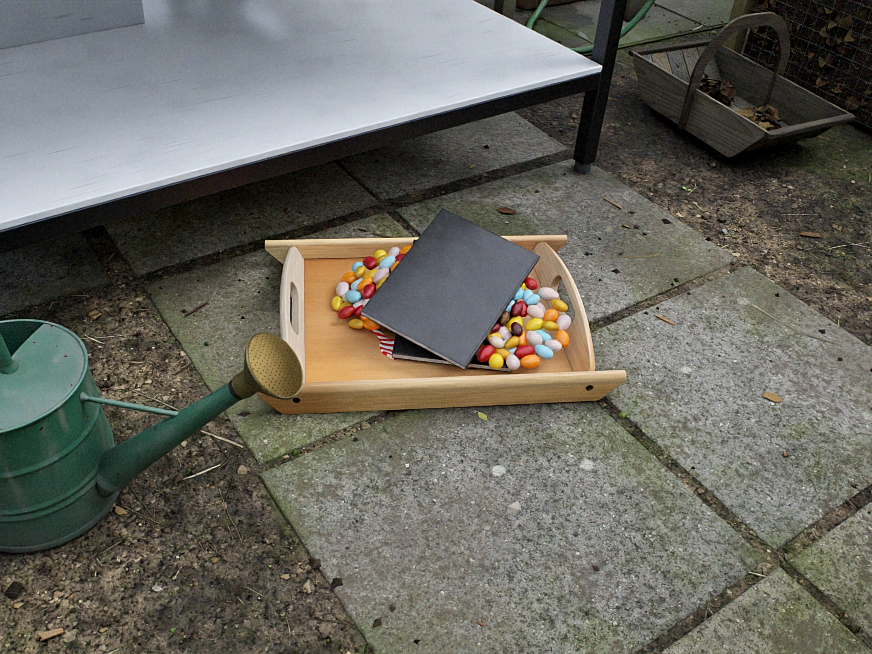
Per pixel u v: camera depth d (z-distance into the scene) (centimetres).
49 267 132.6
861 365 126.5
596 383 114.7
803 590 94.7
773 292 139.8
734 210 160.7
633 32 230.3
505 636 88.4
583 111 159.8
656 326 130.9
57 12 144.2
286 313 117.2
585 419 114.3
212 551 94.6
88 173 111.8
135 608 88.5
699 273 142.6
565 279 128.3
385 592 91.6
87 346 119.5
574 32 227.1
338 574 92.9
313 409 111.2
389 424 111.1
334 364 117.2
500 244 125.3
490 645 87.5
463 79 142.8
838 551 99.4
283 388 80.9
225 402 84.6
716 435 113.3
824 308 137.7
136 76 136.2
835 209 163.2
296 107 130.6
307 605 90.1
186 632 86.8
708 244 149.9
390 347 120.2
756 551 99.1
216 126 124.2
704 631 90.0
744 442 112.6
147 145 118.6
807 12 193.4
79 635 85.7
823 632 90.7
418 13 166.6
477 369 118.2
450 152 170.6
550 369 119.2
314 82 138.2
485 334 116.4
